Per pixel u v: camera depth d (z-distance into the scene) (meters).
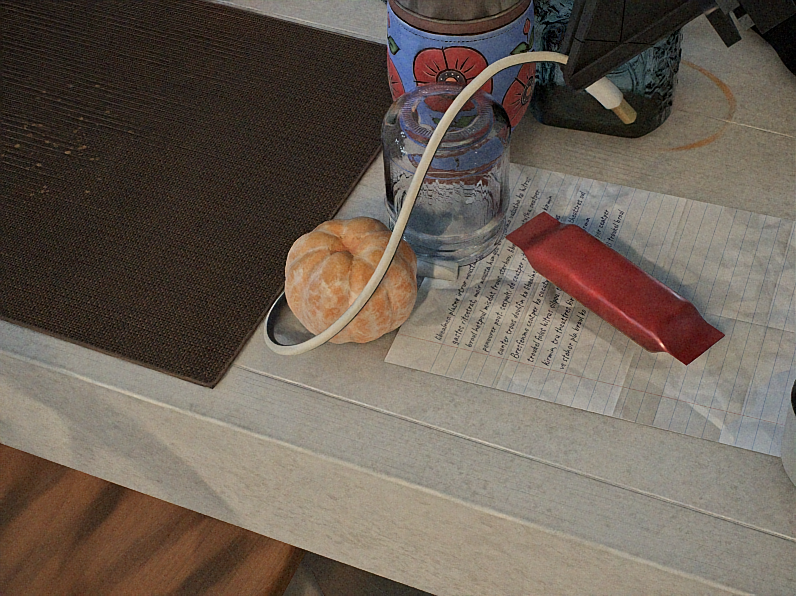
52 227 0.907
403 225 0.766
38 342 0.847
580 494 0.766
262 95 0.984
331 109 0.973
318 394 0.816
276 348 0.813
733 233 0.888
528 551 0.770
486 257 0.880
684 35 1.018
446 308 0.854
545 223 0.875
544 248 0.851
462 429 0.797
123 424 0.842
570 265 0.842
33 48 1.026
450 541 0.791
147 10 1.051
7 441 0.904
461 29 0.854
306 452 0.791
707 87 0.980
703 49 1.007
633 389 0.810
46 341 0.848
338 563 1.656
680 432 0.790
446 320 0.848
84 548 1.123
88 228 0.905
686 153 0.938
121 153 0.950
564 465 0.779
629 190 0.915
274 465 0.809
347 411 0.807
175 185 0.929
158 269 0.880
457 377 0.819
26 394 0.862
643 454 0.782
